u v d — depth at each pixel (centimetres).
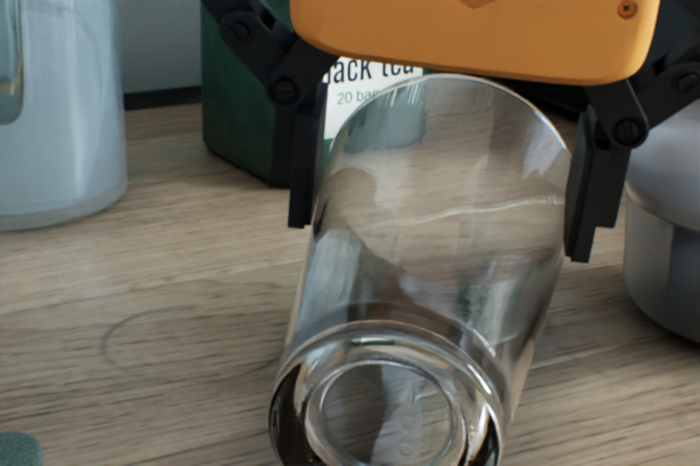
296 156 41.2
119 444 40.2
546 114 75.7
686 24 64.6
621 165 41.3
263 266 53.7
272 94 40.8
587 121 42.2
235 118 64.1
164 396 43.1
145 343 46.7
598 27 37.2
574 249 42.0
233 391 43.5
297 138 40.9
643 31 37.3
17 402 42.5
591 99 39.7
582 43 37.4
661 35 66.2
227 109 64.6
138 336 47.3
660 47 66.4
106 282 51.7
